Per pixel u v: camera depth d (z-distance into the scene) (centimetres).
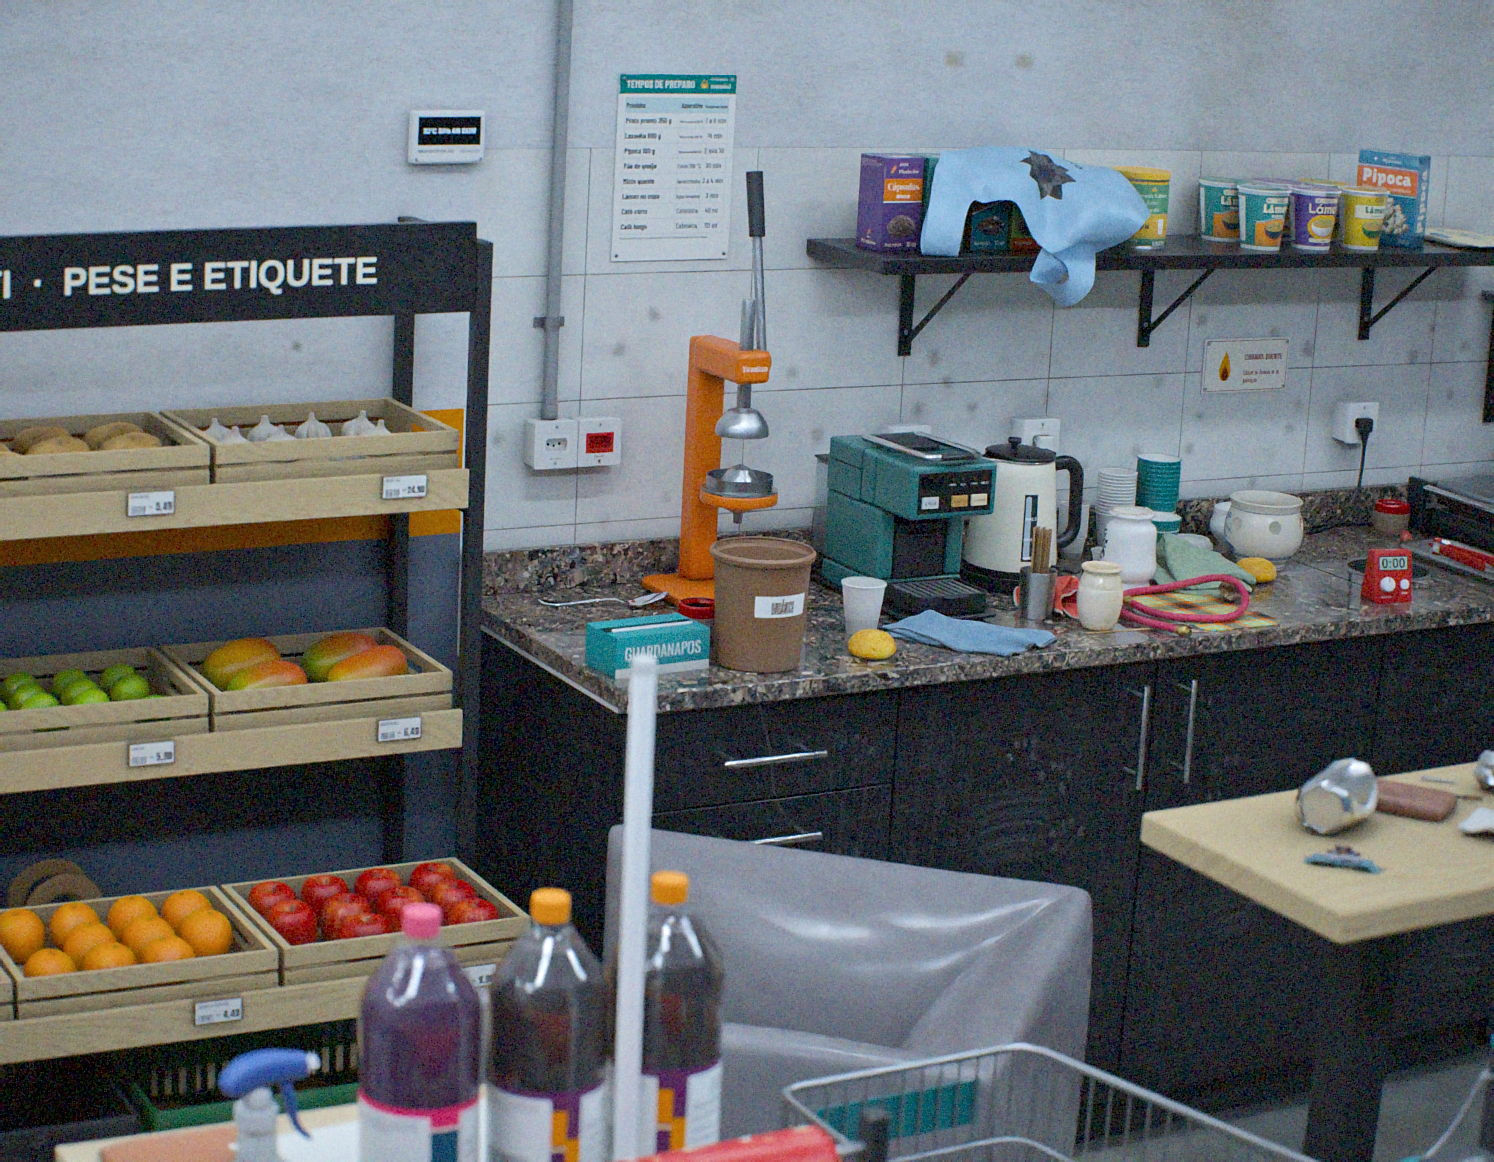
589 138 449.1
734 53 457.9
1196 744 463.3
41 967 377.1
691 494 461.3
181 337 424.1
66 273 381.0
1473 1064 518.9
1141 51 496.2
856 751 430.8
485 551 455.6
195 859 444.7
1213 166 509.5
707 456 459.8
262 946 392.4
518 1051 239.6
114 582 427.8
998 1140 310.4
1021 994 351.7
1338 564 509.0
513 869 447.7
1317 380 532.7
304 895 414.0
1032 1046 307.6
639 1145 248.0
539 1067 239.5
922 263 455.6
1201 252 485.2
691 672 420.0
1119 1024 469.5
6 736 394.8
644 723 228.7
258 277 394.8
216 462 400.9
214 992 387.1
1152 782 460.6
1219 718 464.4
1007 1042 337.1
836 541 467.9
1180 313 513.3
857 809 433.4
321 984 392.9
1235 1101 496.5
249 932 397.0
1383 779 328.2
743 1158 223.7
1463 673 489.7
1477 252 513.7
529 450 454.2
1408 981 501.2
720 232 463.9
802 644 438.2
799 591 420.6
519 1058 239.7
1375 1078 318.5
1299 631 464.9
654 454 468.0
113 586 427.9
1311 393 532.7
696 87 455.7
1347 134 522.9
